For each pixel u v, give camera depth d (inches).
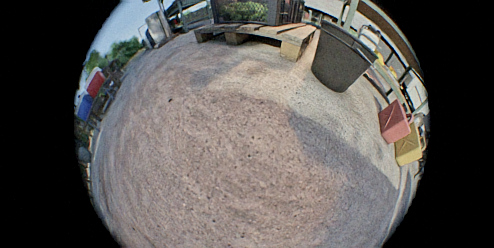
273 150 9.99
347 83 11.06
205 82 14.75
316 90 13.84
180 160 9.40
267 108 12.22
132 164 8.20
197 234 5.53
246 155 9.81
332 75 11.78
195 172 8.92
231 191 8.23
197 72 16.29
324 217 6.13
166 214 6.08
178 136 10.69
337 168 8.62
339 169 8.53
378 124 10.88
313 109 12.19
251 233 6.11
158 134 10.78
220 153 9.90
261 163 9.44
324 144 10.04
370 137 9.87
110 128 11.30
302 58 18.49
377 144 9.05
